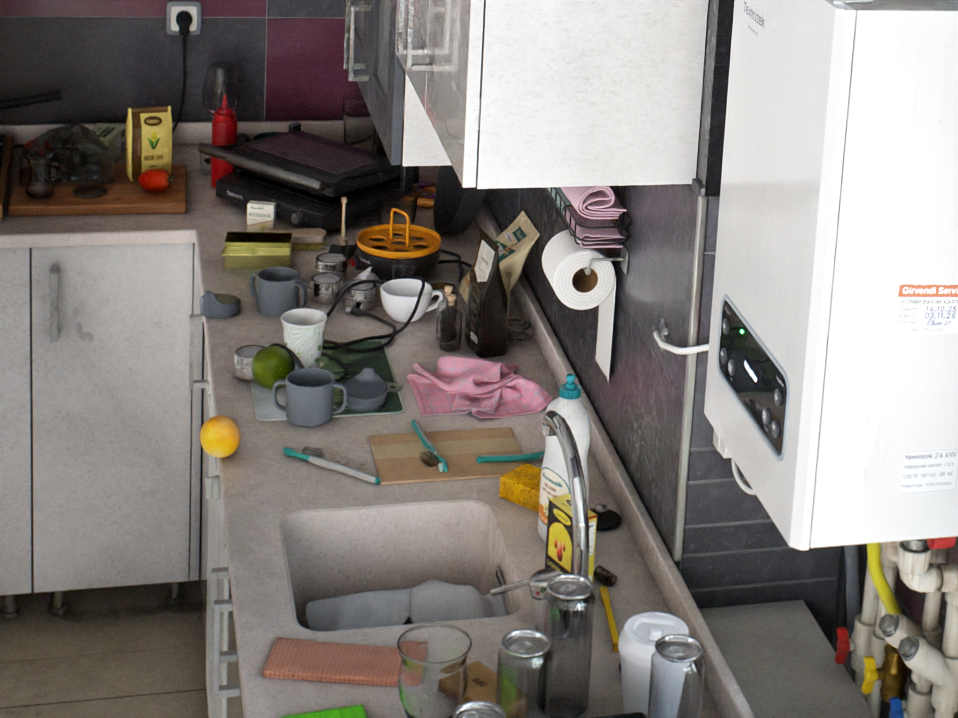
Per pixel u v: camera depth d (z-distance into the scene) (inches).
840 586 112.88
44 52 180.26
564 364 137.30
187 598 175.12
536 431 131.28
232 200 168.82
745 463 96.98
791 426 90.39
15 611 170.09
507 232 151.98
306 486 121.56
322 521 118.83
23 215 163.41
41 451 164.80
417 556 120.91
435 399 134.83
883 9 85.72
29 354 162.65
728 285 99.80
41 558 166.92
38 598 173.38
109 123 182.98
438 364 139.23
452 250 162.94
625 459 123.08
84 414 165.10
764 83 94.38
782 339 91.66
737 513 112.36
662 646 94.50
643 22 106.17
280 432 128.44
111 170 173.59
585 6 105.05
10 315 161.47
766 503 93.82
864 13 85.07
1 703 157.96
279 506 118.86
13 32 179.09
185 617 172.11
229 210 168.40
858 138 86.36
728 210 99.85
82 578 168.34
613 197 122.25
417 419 131.75
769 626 111.74
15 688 160.08
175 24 182.60
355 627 111.69
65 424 164.84
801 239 89.18
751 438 96.08
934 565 98.03
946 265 89.05
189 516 169.76
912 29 85.88
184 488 169.03
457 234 166.71
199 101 185.26
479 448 127.87
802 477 89.70
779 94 92.23
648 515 116.94
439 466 124.15
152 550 169.51
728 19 105.55
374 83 142.05
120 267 163.10
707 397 103.26
